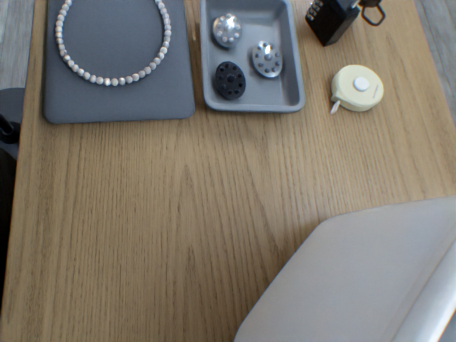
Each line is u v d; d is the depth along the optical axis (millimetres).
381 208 263
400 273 187
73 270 327
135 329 313
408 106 399
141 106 367
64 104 363
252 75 400
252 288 329
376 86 389
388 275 193
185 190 357
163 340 312
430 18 1492
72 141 369
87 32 392
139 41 391
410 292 169
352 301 200
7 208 636
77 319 314
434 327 145
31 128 371
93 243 336
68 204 347
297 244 344
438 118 396
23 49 1357
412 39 430
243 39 416
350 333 183
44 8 422
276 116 388
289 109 366
